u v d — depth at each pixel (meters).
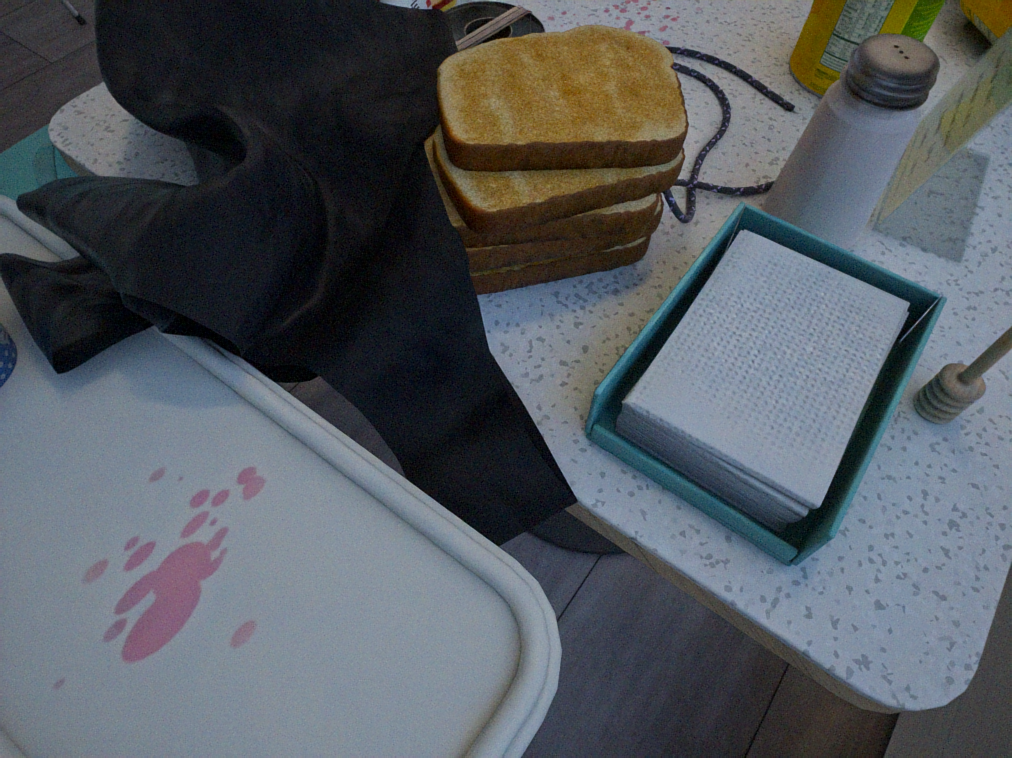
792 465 0.268
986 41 0.499
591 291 0.363
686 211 0.397
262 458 0.275
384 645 0.237
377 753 0.219
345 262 0.367
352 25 0.424
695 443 0.275
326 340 0.302
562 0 0.520
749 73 0.472
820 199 0.347
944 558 0.286
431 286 0.288
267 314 0.286
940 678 0.260
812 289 0.319
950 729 0.731
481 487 0.296
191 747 0.219
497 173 0.305
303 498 0.266
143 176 0.407
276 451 0.277
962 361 0.341
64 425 0.282
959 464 0.310
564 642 0.965
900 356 0.319
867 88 0.302
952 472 0.308
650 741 0.899
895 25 0.406
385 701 0.227
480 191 0.299
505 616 0.243
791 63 0.473
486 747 0.214
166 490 0.267
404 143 0.384
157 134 0.428
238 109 0.379
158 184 0.293
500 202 0.296
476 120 0.299
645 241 0.363
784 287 0.319
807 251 0.337
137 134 0.428
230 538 0.257
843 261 0.328
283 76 0.400
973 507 0.299
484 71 0.316
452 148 0.296
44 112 1.593
